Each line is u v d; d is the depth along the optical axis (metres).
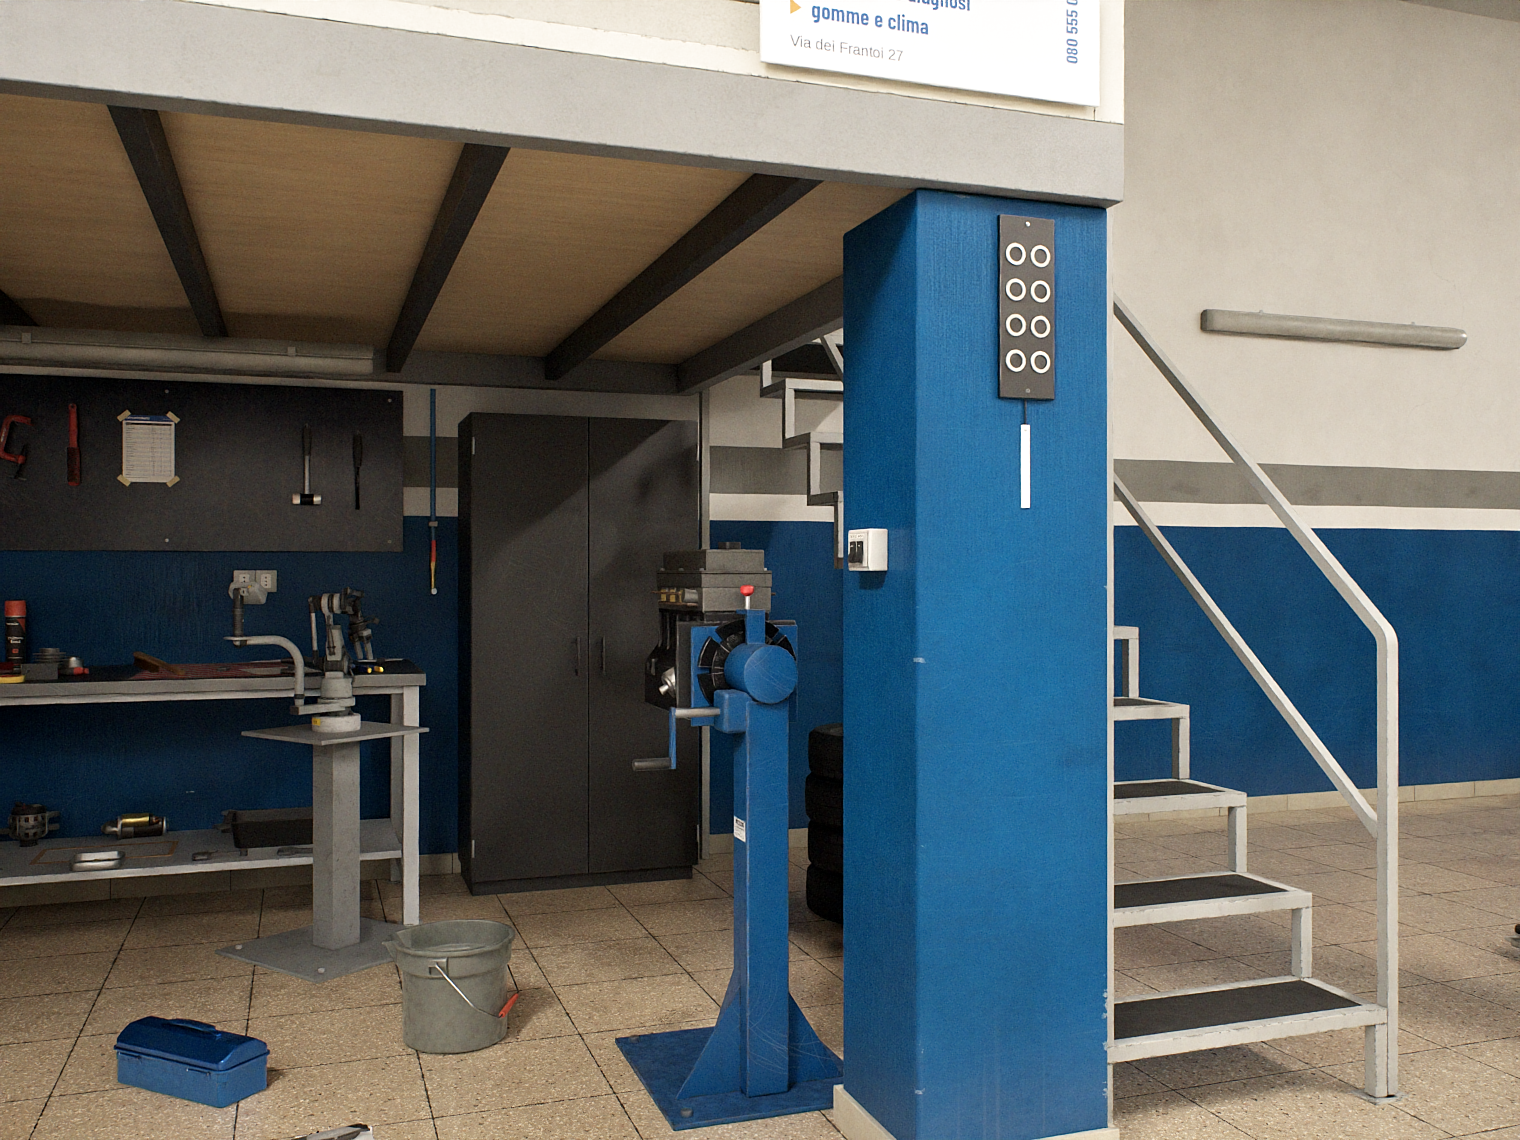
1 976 3.806
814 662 5.608
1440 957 3.989
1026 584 2.529
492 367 5.091
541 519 4.772
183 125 2.473
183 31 2.000
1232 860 3.359
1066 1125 2.557
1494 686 6.875
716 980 3.767
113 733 4.712
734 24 2.306
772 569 5.546
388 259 3.539
